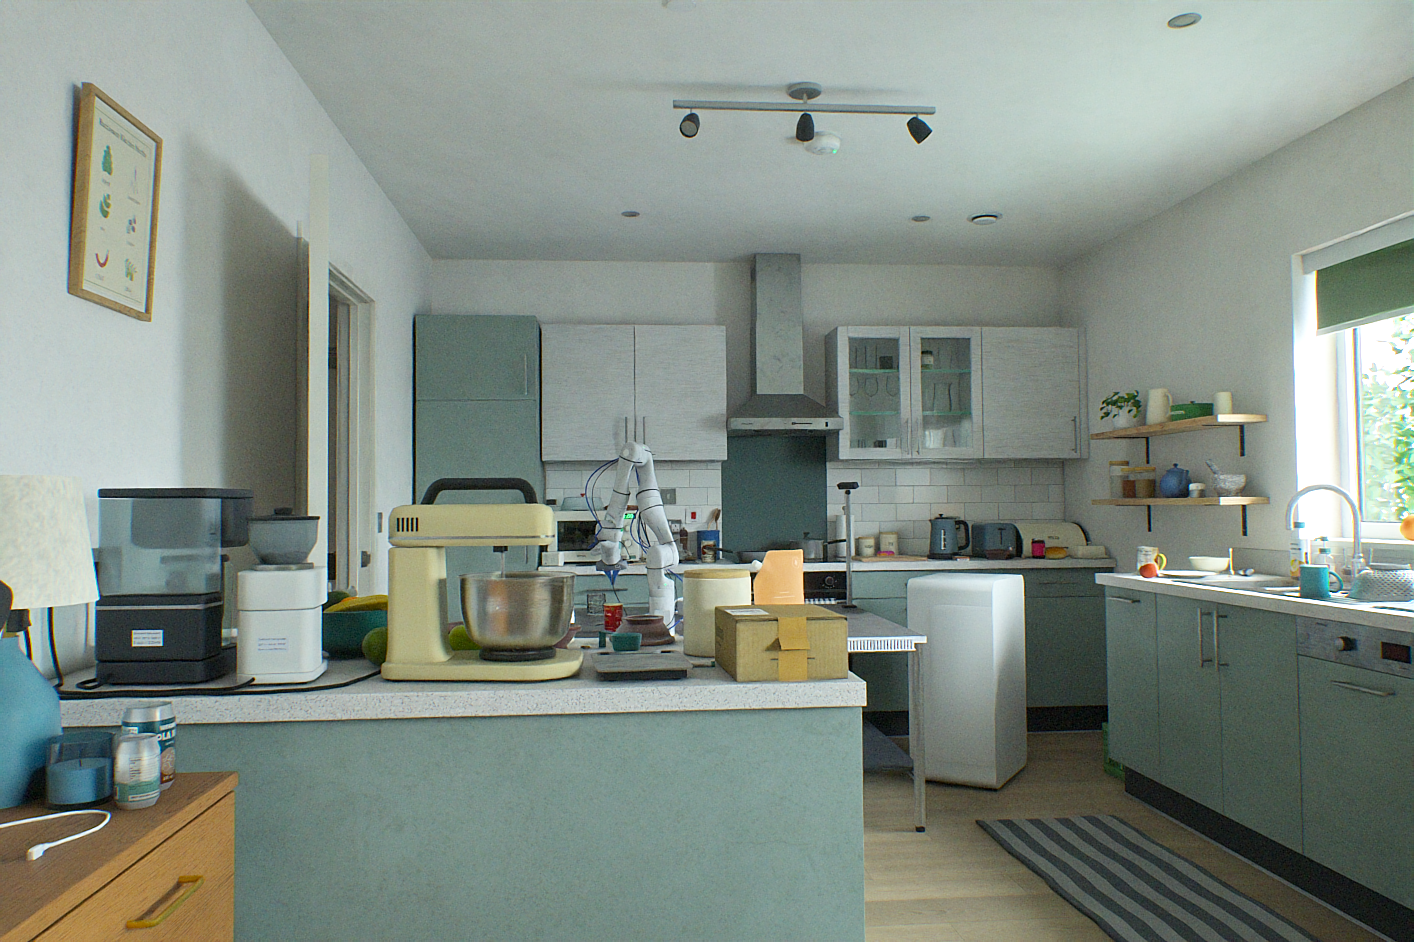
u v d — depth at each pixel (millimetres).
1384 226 3556
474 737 1675
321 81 3337
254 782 1643
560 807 1683
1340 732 2903
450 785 1669
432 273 5721
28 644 1695
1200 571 4064
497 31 2998
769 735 1718
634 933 1686
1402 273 3525
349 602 2025
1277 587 3475
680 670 1738
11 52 1703
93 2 1975
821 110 3423
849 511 4901
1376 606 2792
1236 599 3317
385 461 4513
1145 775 3967
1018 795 4257
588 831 1686
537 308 5765
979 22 2968
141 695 1617
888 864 3454
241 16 2772
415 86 3383
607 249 5541
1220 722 3476
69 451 1878
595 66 3242
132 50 2136
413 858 1660
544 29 2988
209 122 2546
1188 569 4705
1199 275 4604
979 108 3614
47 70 1812
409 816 1662
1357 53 3196
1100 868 3381
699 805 1703
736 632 1712
